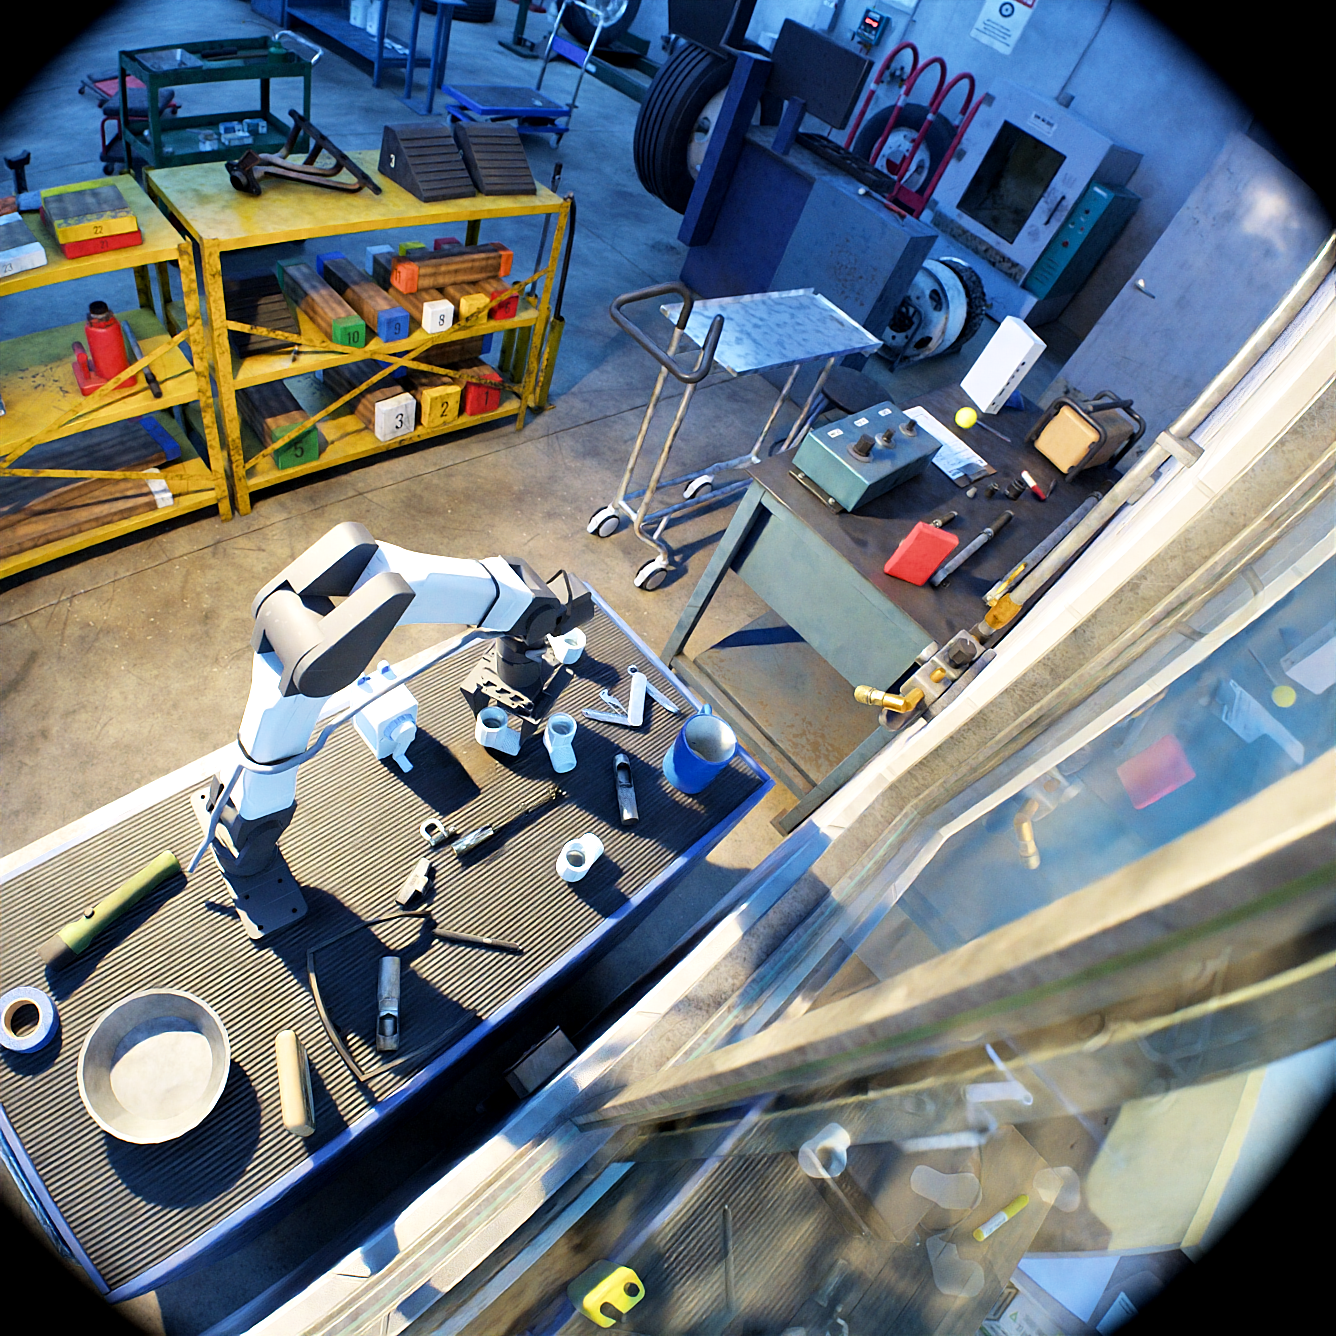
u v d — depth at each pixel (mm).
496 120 4756
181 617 2072
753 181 3669
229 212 1746
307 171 1895
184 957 740
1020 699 892
